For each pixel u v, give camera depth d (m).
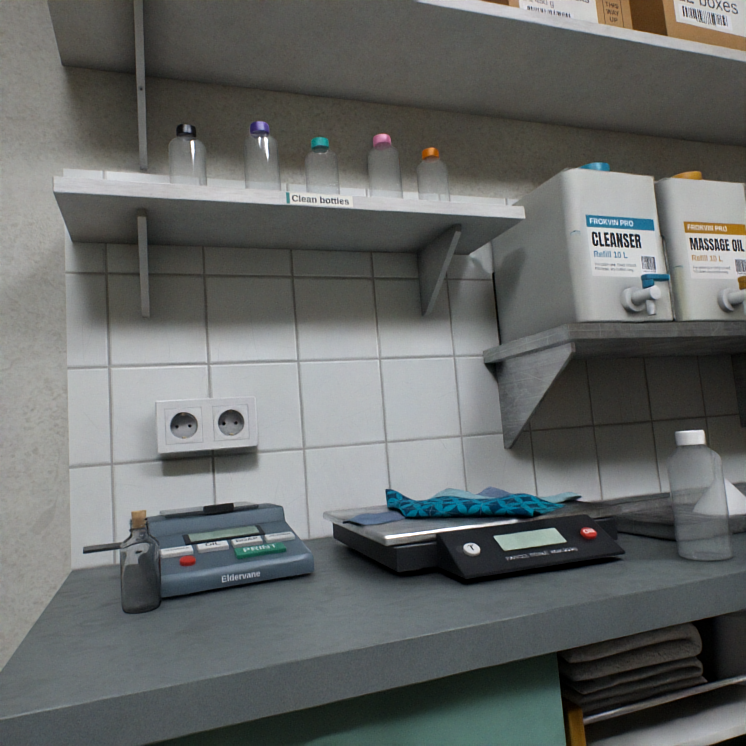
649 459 1.287
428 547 0.698
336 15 0.938
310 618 0.562
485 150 1.264
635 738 0.662
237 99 1.101
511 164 1.281
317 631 0.521
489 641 0.510
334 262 1.111
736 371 1.387
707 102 1.286
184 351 1.004
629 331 0.983
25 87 0.985
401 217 0.969
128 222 0.903
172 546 0.756
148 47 0.977
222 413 0.984
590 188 0.995
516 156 1.288
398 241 1.086
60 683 0.445
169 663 0.470
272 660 0.459
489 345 1.196
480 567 0.646
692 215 1.064
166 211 0.873
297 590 0.674
